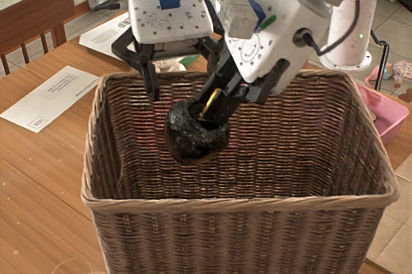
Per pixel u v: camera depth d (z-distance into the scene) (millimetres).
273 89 593
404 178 1067
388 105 1168
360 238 612
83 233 984
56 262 938
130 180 826
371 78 2574
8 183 1078
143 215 571
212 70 688
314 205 562
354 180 722
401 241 956
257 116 772
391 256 933
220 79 642
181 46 718
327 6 583
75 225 998
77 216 1014
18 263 937
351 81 714
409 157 1110
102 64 1378
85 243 968
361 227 598
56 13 1404
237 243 605
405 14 3038
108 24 1512
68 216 1014
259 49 568
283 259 638
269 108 762
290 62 568
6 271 926
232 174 838
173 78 730
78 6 3005
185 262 629
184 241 599
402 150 1133
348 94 729
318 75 731
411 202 1022
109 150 737
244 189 859
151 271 640
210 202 560
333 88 740
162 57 733
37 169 1106
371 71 2639
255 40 577
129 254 617
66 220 1007
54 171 1101
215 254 619
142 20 698
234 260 626
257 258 634
